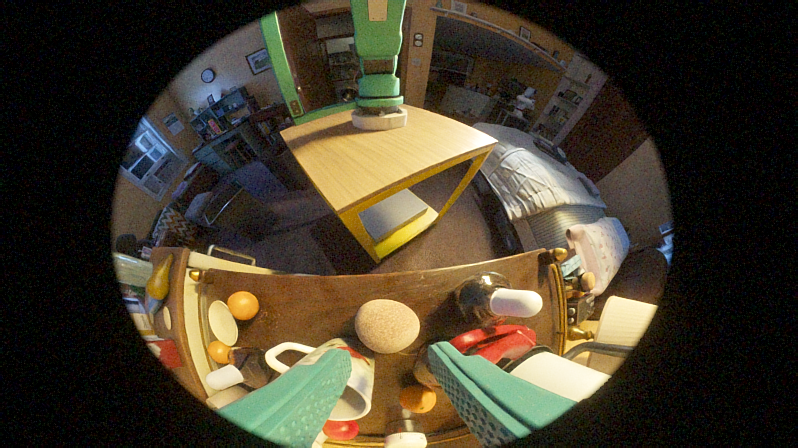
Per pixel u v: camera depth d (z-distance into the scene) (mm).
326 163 263
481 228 1095
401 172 251
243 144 1329
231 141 1229
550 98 815
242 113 977
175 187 710
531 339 90
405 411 75
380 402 88
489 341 115
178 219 591
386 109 299
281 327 142
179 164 685
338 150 287
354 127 353
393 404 86
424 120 396
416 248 1004
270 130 1255
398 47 112
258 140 1322
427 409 58
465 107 2063
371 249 520
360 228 313
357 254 972
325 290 177
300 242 997
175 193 656
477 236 1059
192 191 927
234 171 1497
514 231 854
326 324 153
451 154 290
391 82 223
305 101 725
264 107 996
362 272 914
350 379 62
